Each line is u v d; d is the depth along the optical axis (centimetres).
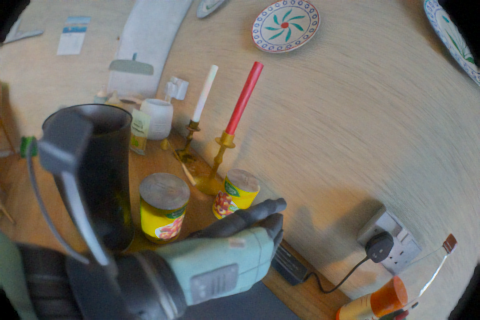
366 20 12.8
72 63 64.9
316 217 28.8
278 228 14.8
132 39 51.8
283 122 32.3
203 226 29.1
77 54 63.4
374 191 20.1
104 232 12.5
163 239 21.1
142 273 6.2
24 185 39.1
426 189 11.5
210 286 8.6
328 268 26.2
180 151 47.0
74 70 71.5
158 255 8.5
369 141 20.2
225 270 9.4
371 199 20.5
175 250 9.0
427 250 8.8
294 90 29.3
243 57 37.1
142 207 18.0
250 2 31.0
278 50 27.4
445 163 7.7
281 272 24.1
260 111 36.0
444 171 7.9
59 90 68.7
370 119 19.5
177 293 6.5
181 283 7.6
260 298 17.1
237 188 27.6
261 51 32.9
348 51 18.9
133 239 19.8
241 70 38.2
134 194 27.7
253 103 37.1
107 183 10.8
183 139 59.3
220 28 41.7
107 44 82.2
